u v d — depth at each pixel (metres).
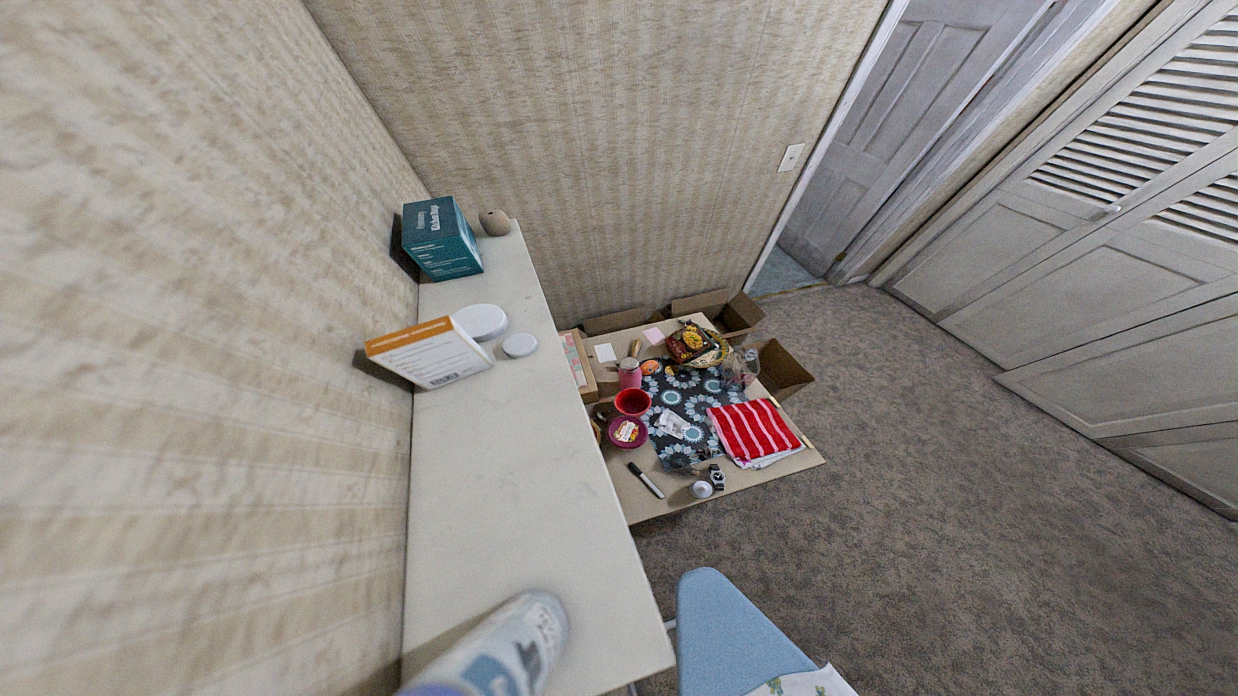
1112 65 1.144
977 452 1.513
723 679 0.531
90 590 0.139
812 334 2.040
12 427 0.135
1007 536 1.290
